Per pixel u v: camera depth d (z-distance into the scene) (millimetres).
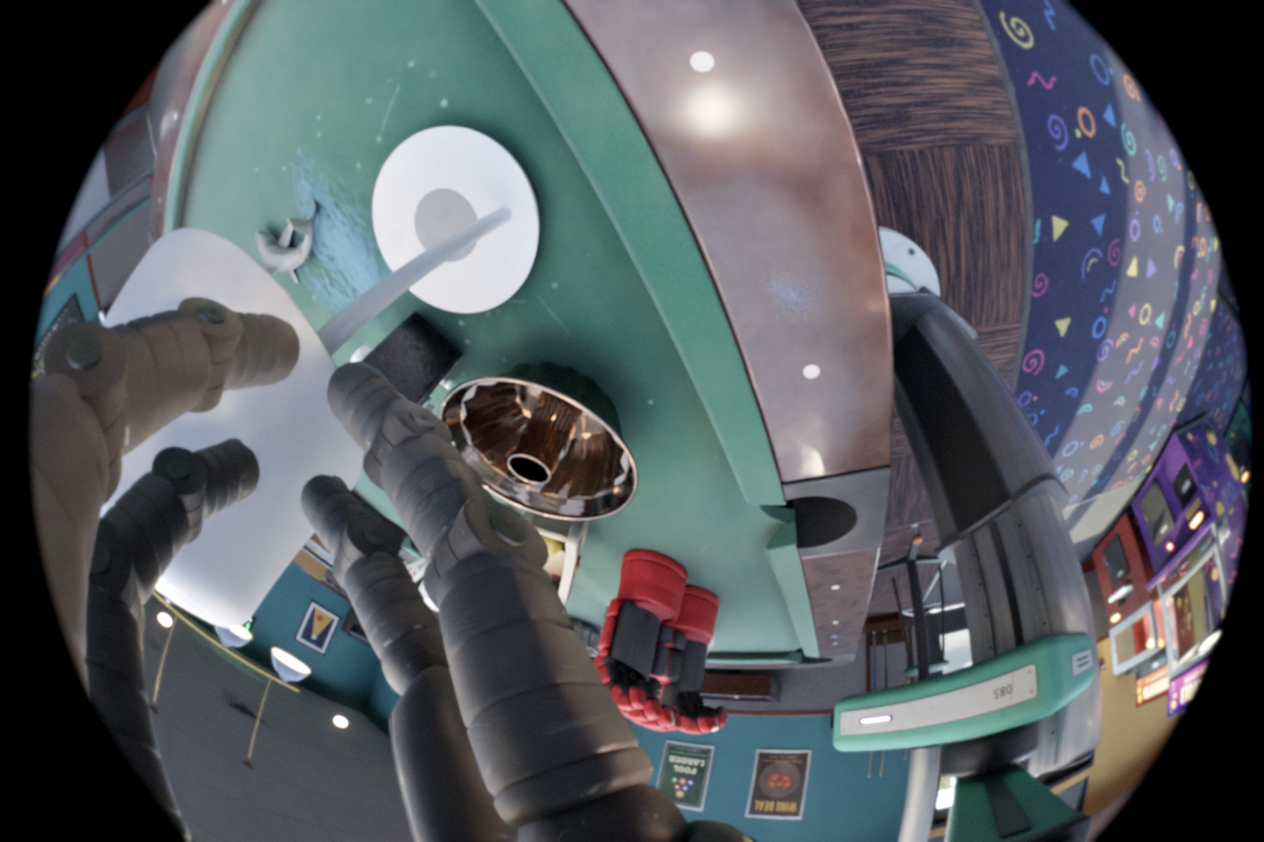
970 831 63
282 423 98
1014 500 413
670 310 278
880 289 223
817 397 307
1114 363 653
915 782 284
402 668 57
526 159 238
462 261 299
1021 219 571
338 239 302
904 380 814
